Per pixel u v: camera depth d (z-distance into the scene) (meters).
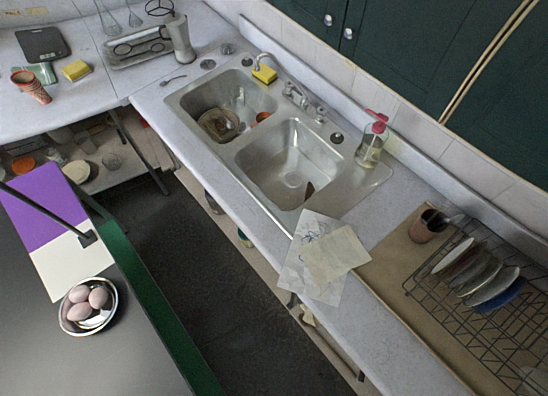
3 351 1.099
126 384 1.035
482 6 0.473
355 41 0.677
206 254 2.038
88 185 1.914
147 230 2.125
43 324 1.128
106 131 2.100
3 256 1.247
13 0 1.582
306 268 1.064
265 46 1.507
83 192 1.635
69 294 1.103
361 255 1.076
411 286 1.024
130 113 2.166
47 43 1.581
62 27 1.663
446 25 0.518
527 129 0.518
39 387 1.047
